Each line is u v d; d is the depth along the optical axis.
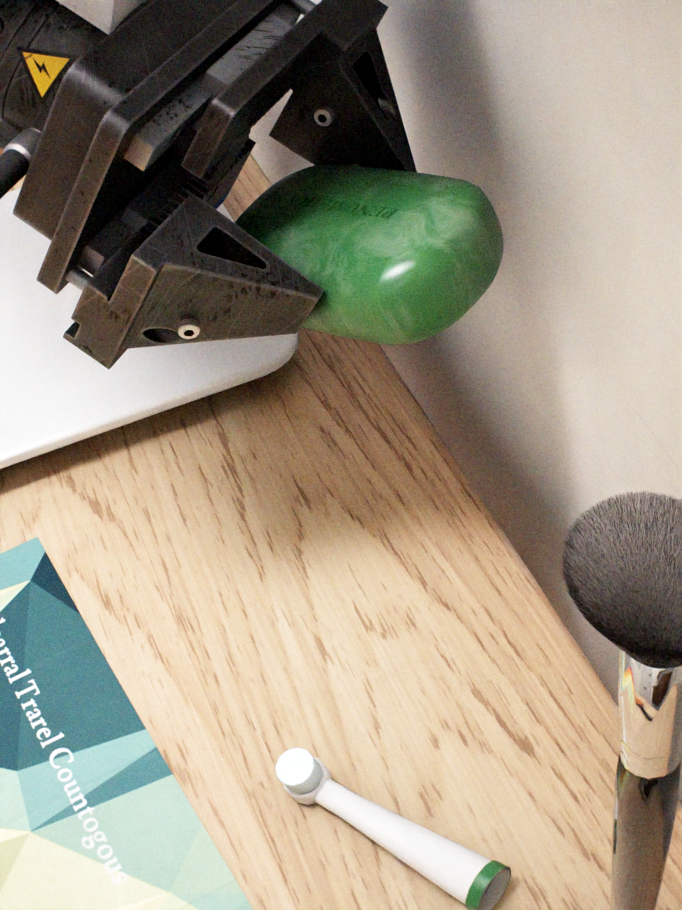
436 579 0.464
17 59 0.386
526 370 0.463
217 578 0.475
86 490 0.512
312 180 0.422
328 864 0.395
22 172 0.394
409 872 0.390
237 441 0.520
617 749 0.410
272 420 0.526
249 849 0.401
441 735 0.422
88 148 0.375
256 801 0.413
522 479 0.508
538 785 0.405
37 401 0.522
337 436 0.516
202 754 0.426
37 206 0.397
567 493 0.466
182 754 0.427
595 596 0.243
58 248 0.389
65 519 0.503
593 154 0.355
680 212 0.321
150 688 0.446
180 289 0.375
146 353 0.534
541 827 0.395
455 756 0.416
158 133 0.367
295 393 0.535
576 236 0.385
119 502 0.506
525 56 0.373
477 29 0.398
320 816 0.407
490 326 0.483
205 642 0.457
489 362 0.498
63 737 0.436
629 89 0.323
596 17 0.325
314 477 0.503
